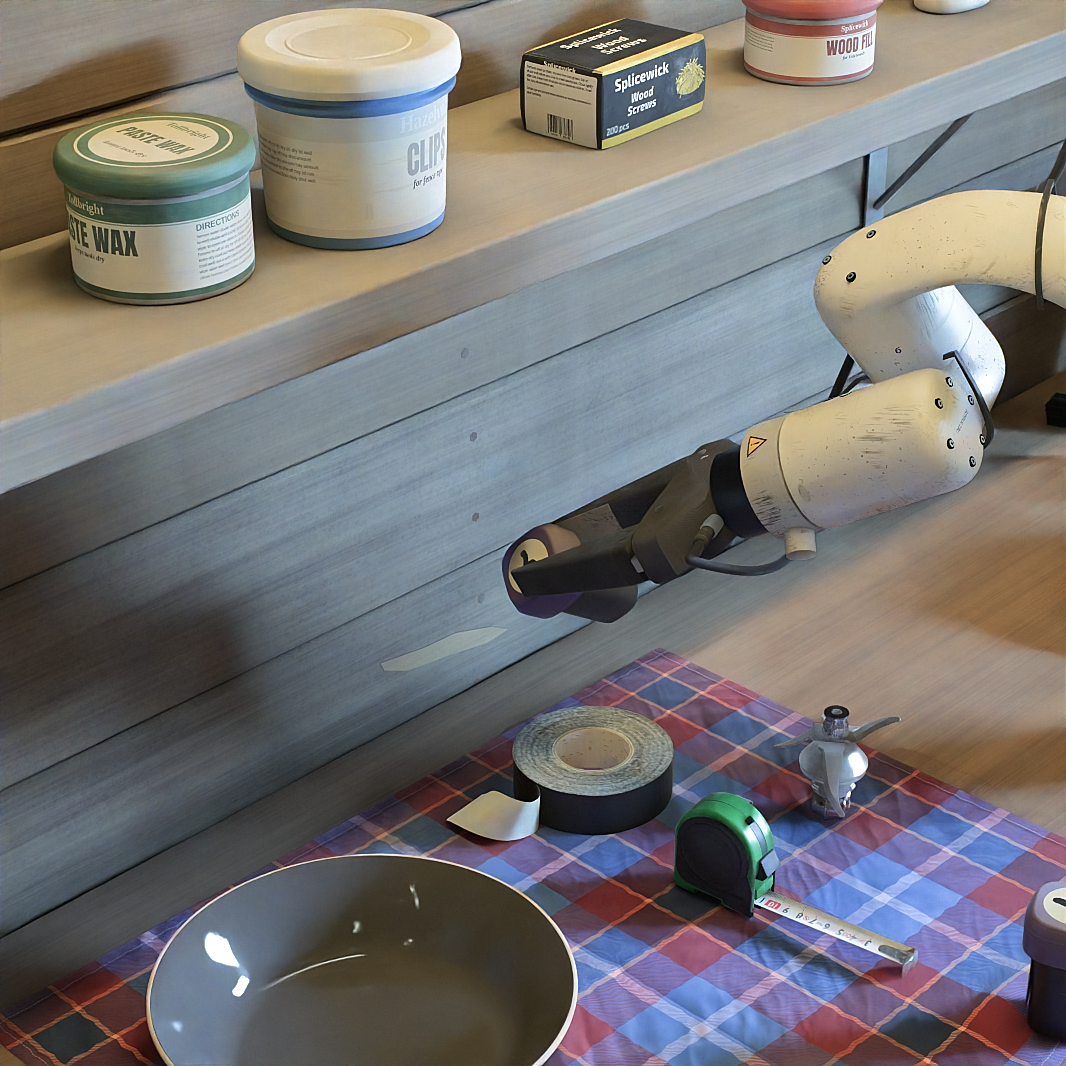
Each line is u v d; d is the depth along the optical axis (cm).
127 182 121.7
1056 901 138.4
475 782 165.7
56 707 148.3
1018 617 185.8
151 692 153.9
